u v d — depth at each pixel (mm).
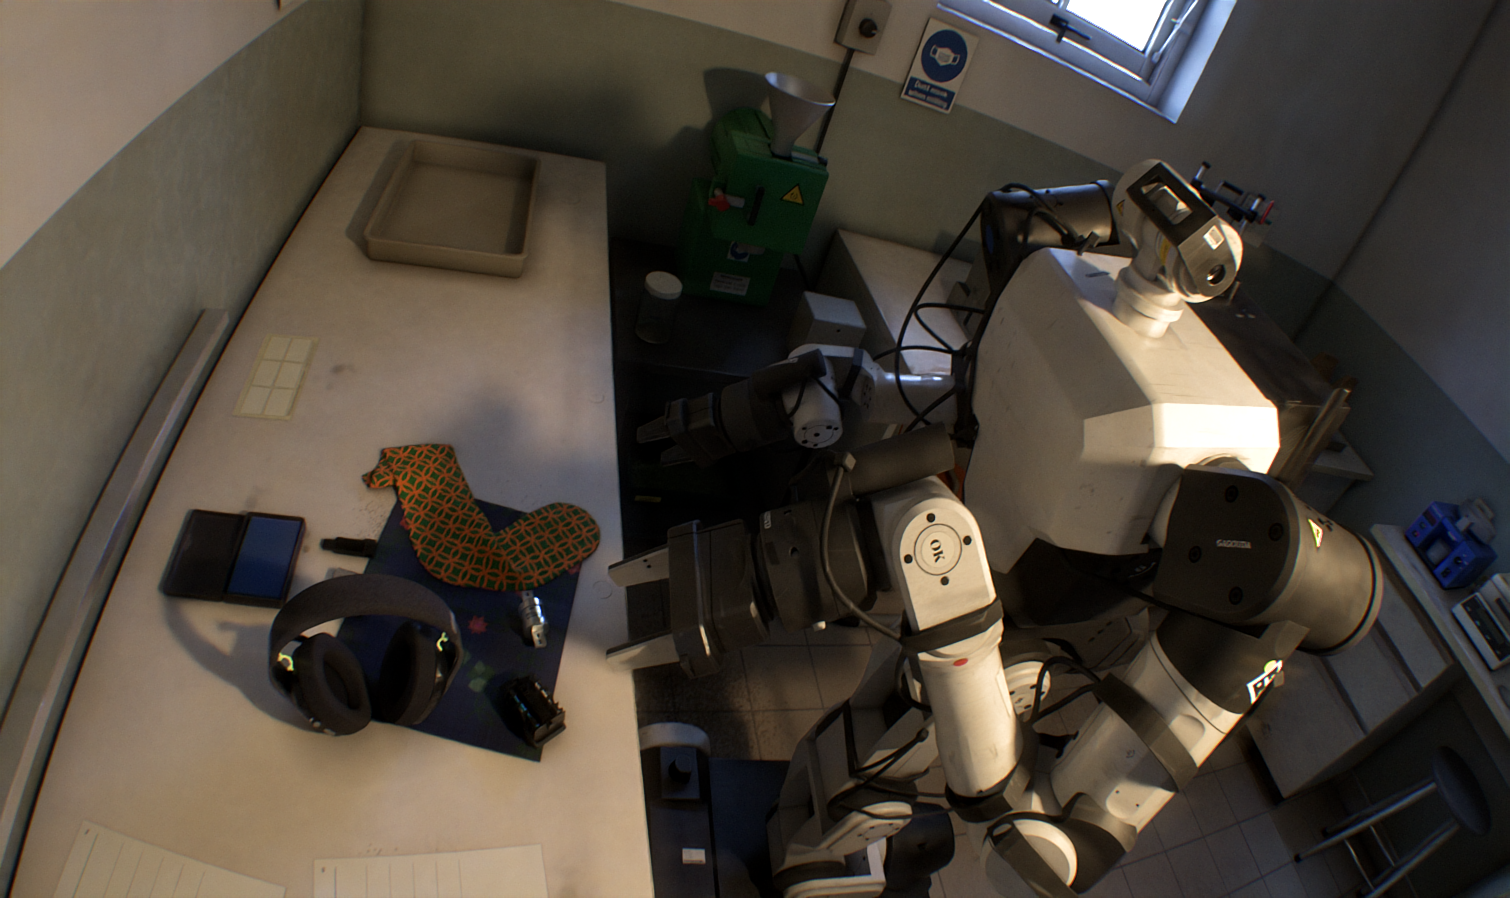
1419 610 1573
